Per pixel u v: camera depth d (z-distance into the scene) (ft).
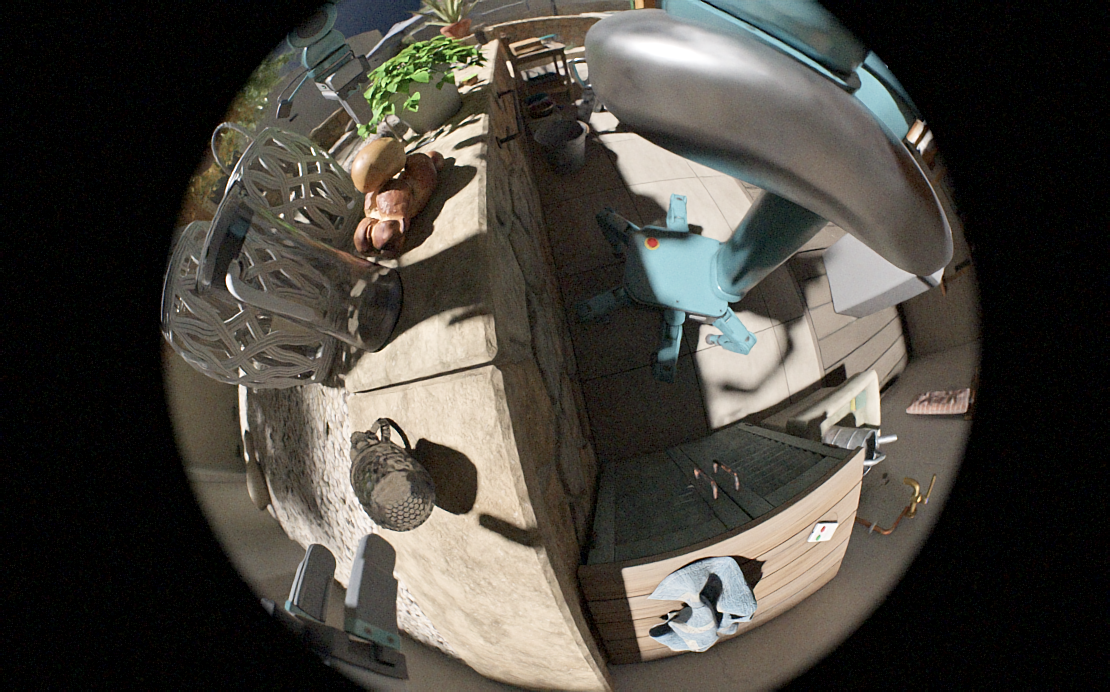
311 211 0.784
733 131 0.244
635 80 0.249
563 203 3.603
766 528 0.624
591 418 2.839
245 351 0.334
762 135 0.217
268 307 0.240
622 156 3.673
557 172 3.732
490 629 0.435
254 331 0.384
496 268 0.868
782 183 0.294
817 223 0.716
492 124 1.187
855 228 0.249
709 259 2.115
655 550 0.816
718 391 2.621
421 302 0.790
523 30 4.369
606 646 0.536
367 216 0.802
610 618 0.626
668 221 2.739
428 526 0.602
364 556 0.187
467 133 1.052
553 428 1.459
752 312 2.728
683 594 0.595
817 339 2.473
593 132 3.979
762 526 0.634
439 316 0.758
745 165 0.307
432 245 0.846
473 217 0.834
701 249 2.151
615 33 0.185
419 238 0.877
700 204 3.200
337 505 0.780
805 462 0.896
